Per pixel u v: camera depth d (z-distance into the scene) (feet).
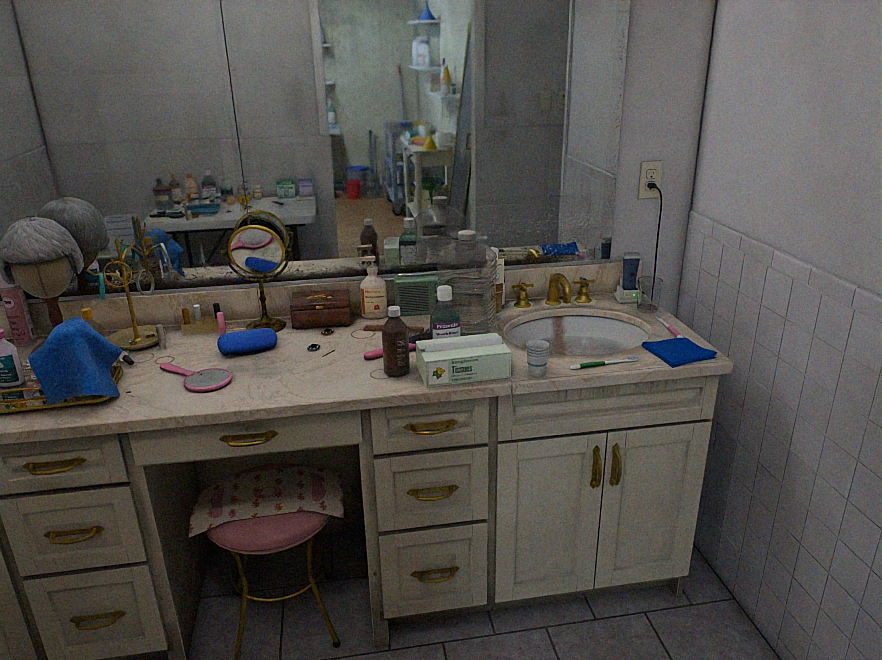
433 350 5.592
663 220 7.319
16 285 6.228
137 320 6.725
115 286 6.029
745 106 6.255
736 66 6.340
